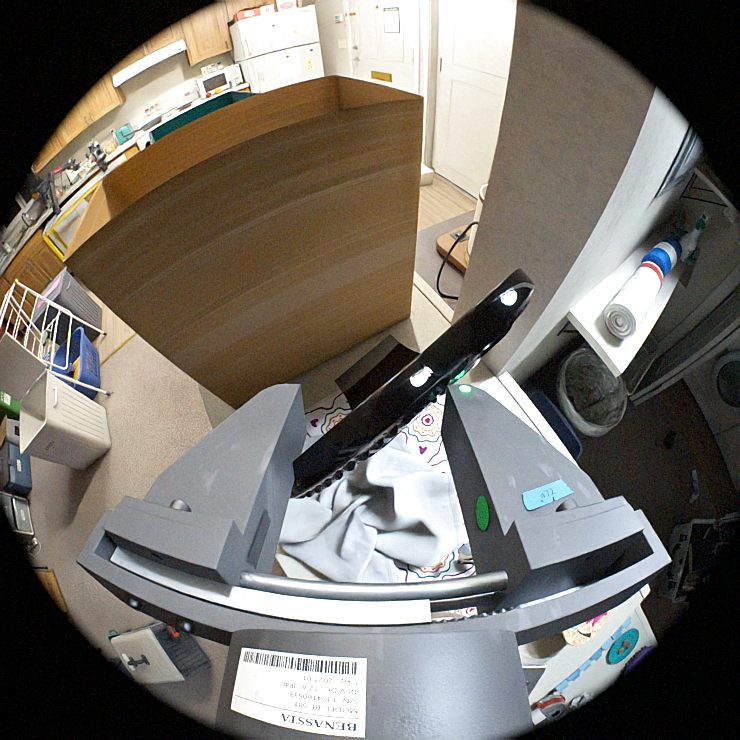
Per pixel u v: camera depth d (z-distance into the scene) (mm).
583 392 1188
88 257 134
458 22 885
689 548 696
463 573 309
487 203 255
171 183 140
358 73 1905
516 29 92
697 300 830
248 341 318
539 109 138
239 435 89
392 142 203
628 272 434
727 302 643
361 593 50
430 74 1404
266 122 267
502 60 952
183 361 279
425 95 1583
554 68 100
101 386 1490
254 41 1353
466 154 1776
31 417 921
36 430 931
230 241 208
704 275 733
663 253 382
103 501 1158
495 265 301
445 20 924
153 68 1274
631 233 287
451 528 336
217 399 428
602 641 218
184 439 1330
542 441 86
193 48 1239
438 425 397
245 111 240
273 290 279
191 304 233
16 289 1472
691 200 613
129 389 1468
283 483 91
